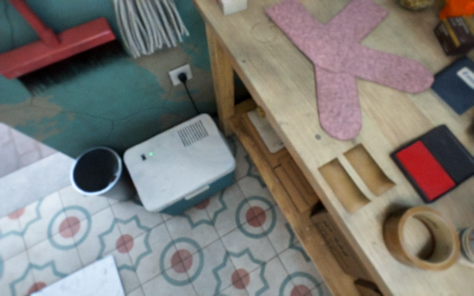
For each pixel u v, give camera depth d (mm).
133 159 987
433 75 561
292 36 589
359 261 777
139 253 1176
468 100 541
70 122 921
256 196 1283
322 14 628
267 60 574
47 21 605
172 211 1108
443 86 551
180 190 950
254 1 637
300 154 497
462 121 532
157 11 693
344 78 552
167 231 1213
